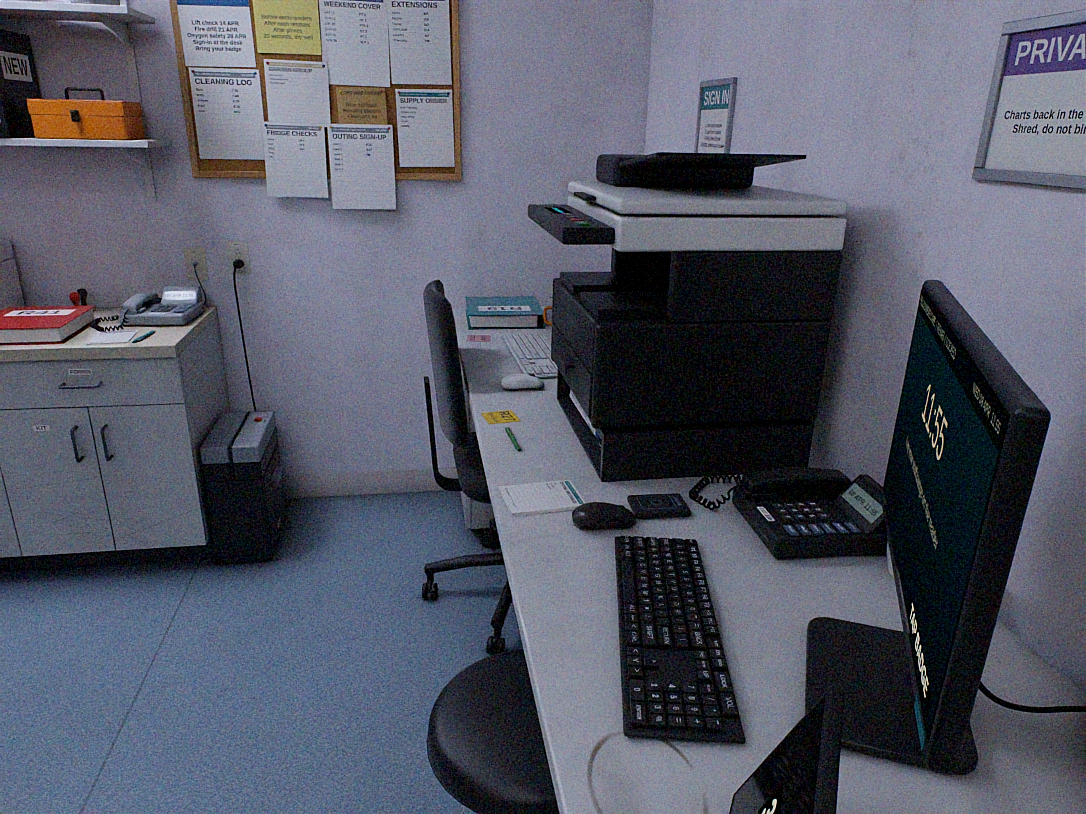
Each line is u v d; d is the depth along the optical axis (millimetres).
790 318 1445
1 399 2241
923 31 1271
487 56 2610
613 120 2751
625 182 1589
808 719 694
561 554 1234
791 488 1389
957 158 1204
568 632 1044
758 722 892
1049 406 1046
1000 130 1106
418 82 2588
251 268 2724
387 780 1749
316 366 2884
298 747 1836
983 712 915
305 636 2233
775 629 1060
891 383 1394
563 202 2823
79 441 2321
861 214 1467
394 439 3036
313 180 2633
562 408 1864
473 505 2715
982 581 590
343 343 2870
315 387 2911
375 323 2864
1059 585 1041
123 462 2365
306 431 2965
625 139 2781
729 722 876
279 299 2777
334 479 3049
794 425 1520
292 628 2266
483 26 2576
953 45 1203
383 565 2600
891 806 784
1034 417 541
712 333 1429
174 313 2454
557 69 2661
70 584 2455
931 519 764
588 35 2640
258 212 2663
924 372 913
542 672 966
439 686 2046
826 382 1616
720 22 2087
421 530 2830
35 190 2527
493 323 2592
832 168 1561
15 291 2544
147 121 2511
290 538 2755
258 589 2451
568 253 2892
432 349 2052
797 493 1370
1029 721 903
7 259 2515
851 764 835
